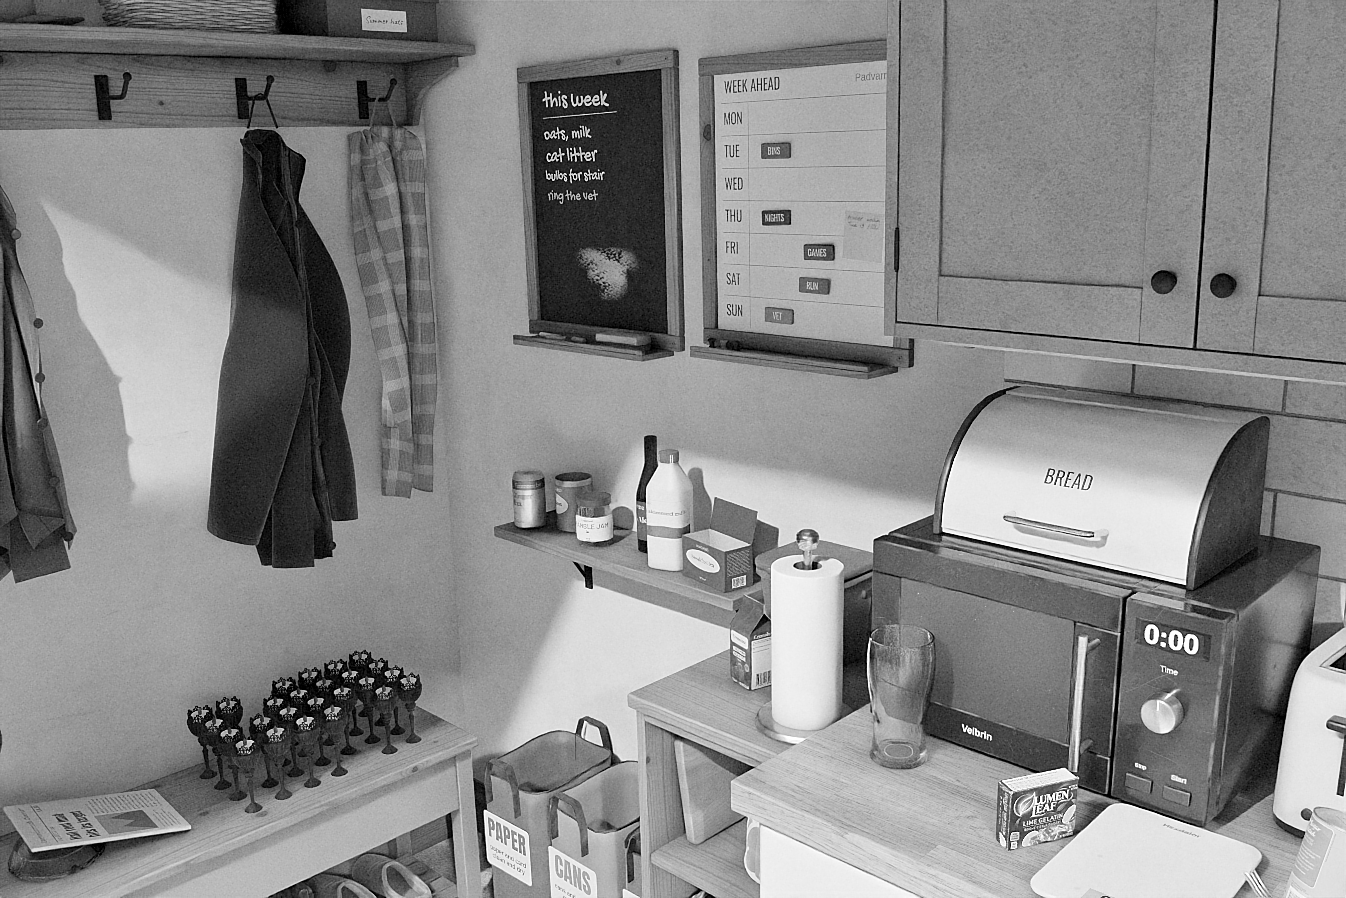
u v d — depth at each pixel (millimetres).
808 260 1996
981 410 1574
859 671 1884
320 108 2479
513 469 2688
